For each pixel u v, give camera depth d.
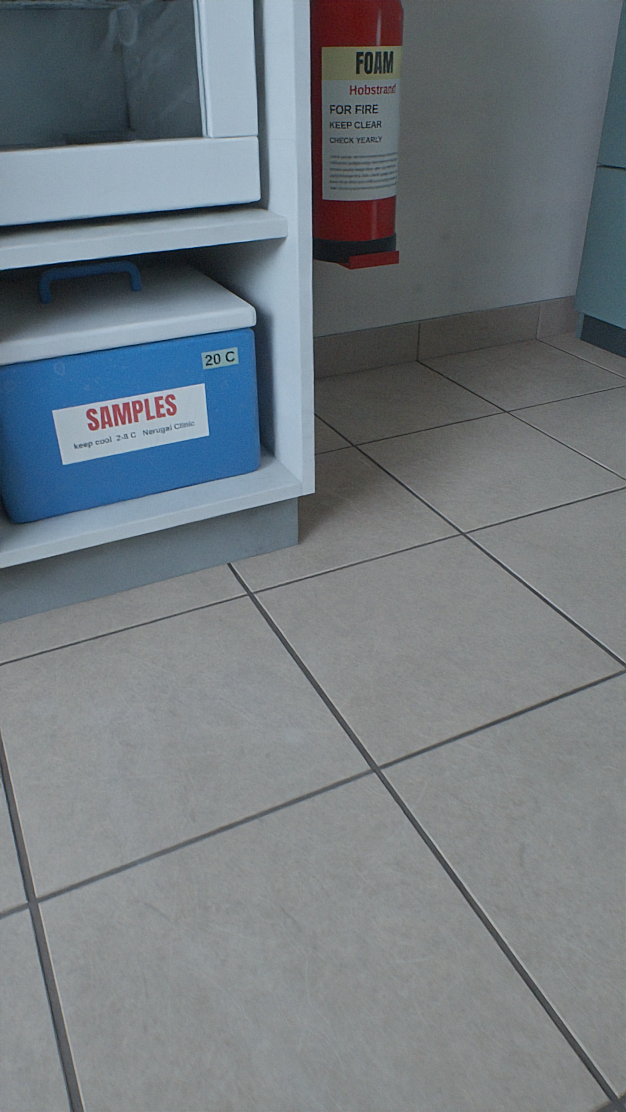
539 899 0.601
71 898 0.606
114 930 0.584
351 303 1.481
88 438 0.825
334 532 1.050
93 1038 0.520
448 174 1.438
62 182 0.703
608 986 0.544
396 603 0.917
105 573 0.920
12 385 0.765
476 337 1.634
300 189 0.748
